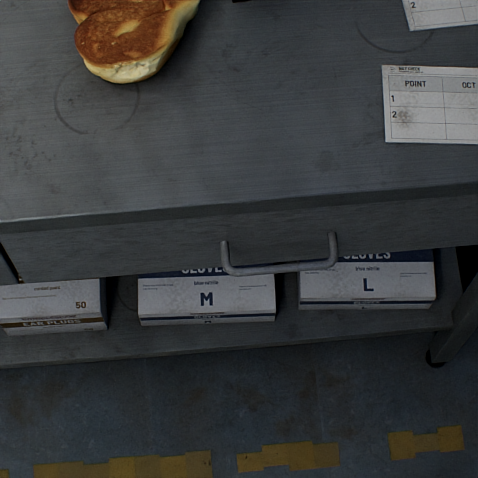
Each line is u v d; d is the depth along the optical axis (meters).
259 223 1.128
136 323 1.667
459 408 1.864
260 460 1.832
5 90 1.098
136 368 1.890
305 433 1.849
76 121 1.085
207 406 1.866
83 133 1.080
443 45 1.118
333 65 1.108
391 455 1.834
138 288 1.620
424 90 1.096
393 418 1.858
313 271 1.630
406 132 1.078
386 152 1.073
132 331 1.663
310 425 1.854
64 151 1.073
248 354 1.899
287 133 1.080
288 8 1.133
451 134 1.078
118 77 1.058
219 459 1.833
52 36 1.121
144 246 1.161
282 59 1.110
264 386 1.879
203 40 1.119
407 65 1.109
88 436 1.846
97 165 1.067
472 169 1.066
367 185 1.060
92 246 1.146
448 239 1.232
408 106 1.089
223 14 1.130
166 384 1.880
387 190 1.061
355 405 1.866
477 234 1.225
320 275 1.627
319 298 1.617
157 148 1.074
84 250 1.155
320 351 1.901
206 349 1.657
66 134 1.079
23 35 1.121
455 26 1.125
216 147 1.074
